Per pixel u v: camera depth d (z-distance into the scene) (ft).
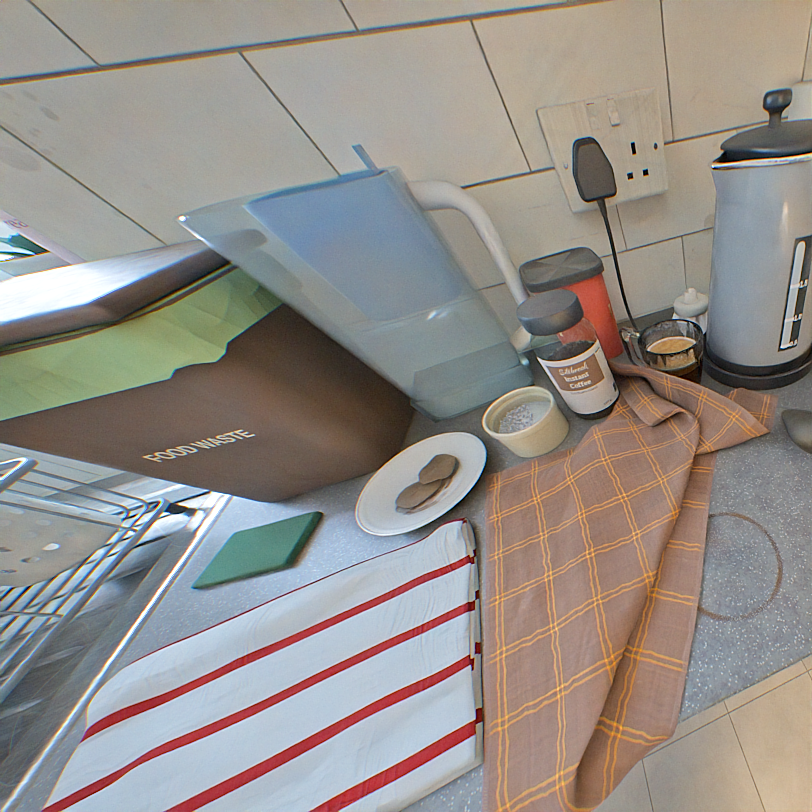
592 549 0.845
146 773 0.644
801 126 0.716
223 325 0.761
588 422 1.222
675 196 1.351
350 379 1.098
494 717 0.656
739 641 0.697
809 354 1.249
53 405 0.676
